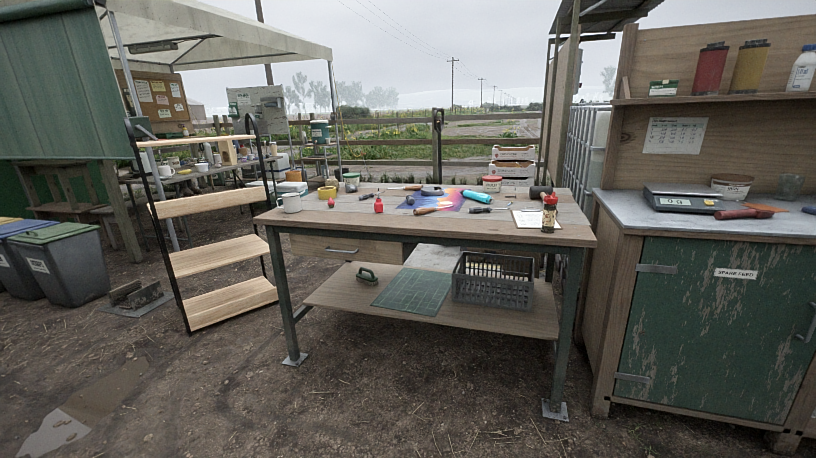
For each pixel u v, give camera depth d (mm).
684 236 1094
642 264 1173
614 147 1517
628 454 1278
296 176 5608
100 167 2843
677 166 1494
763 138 1379
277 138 14787
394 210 1569
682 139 1456
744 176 1362
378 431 1406
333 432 1410
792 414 1196
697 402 1279
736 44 1311
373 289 1989
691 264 1132
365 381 1668
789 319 1102
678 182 1512
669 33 1356
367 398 1569
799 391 1166
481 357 1797
